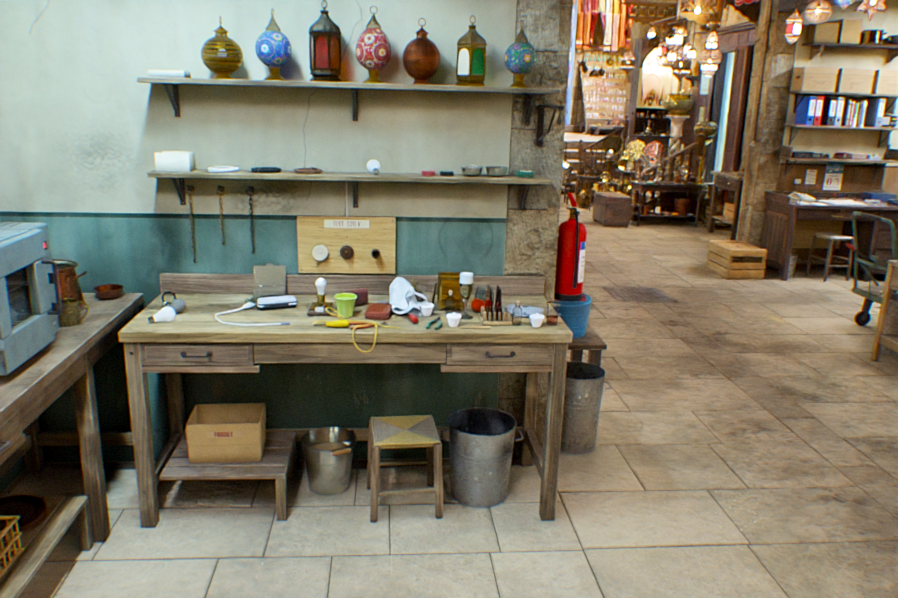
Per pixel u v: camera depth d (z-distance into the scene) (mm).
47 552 2565
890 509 3416
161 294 3396
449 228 3461
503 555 2998
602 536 3148
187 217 3353
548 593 2773
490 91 3116
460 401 3696
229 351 2932
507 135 3369
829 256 7809
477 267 3521
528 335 2993
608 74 18809
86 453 2895
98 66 3156
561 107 2960
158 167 3154
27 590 2700
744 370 5168
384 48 3077
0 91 3151
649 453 3905
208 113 3242
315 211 3392
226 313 3135
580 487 3543
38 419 3499
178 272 3416
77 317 2915
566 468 3722
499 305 3374
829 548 3101
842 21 7564
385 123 3313
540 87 3326
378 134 3323
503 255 3515
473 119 3338
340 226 3394
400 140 3337
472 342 2984
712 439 4088
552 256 3538
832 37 7584
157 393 3562
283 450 3345
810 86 7675
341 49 3215
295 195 3365
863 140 8121
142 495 3067
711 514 3338
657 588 2818
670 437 4099
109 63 3156
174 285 3410
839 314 6649
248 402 3610
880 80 7710
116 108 3206
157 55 3163
